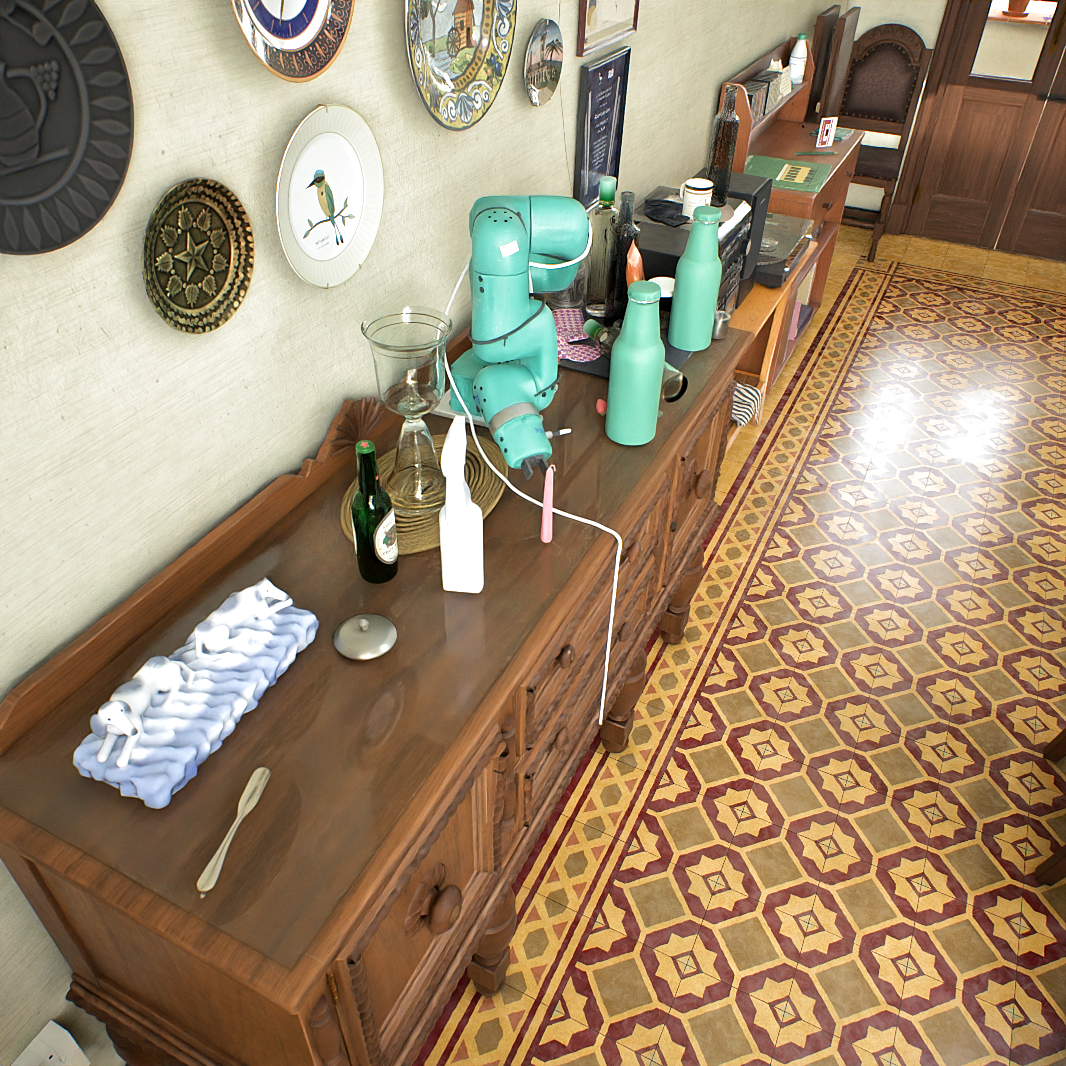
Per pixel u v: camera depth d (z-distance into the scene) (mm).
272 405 1358
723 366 1801
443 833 1158
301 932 883
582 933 1822
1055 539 2848
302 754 1048
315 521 1388
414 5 1317
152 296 1066
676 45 2452
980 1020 1705
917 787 2111
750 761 2160
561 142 1986
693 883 1912
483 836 1288
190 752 999
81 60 901
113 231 1014
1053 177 4442
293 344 1360
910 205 4798
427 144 1522
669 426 1622
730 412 2005
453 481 1109
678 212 2207
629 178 2430
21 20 843
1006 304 4217
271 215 1235
